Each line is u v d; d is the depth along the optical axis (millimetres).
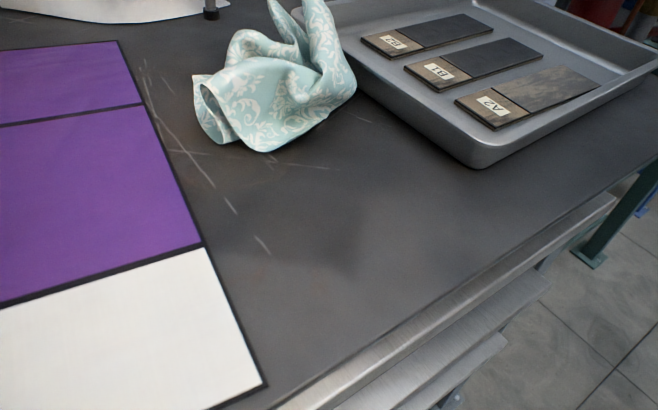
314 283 250
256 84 305
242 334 220
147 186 285
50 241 247
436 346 507
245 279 247
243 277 248
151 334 215
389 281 257
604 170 361
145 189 283
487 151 320
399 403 459
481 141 309
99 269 237
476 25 527
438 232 290
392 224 290
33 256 238
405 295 251
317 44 329
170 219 268
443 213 303
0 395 189
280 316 233
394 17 517
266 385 204
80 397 191
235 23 476
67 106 335
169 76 386
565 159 366
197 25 463
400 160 339
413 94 343
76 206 267
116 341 210
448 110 392
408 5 522
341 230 281
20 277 229
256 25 479
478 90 424
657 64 439
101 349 207
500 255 282
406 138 361
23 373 196
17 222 253
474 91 422
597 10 851
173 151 316
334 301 243
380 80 372
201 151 320
